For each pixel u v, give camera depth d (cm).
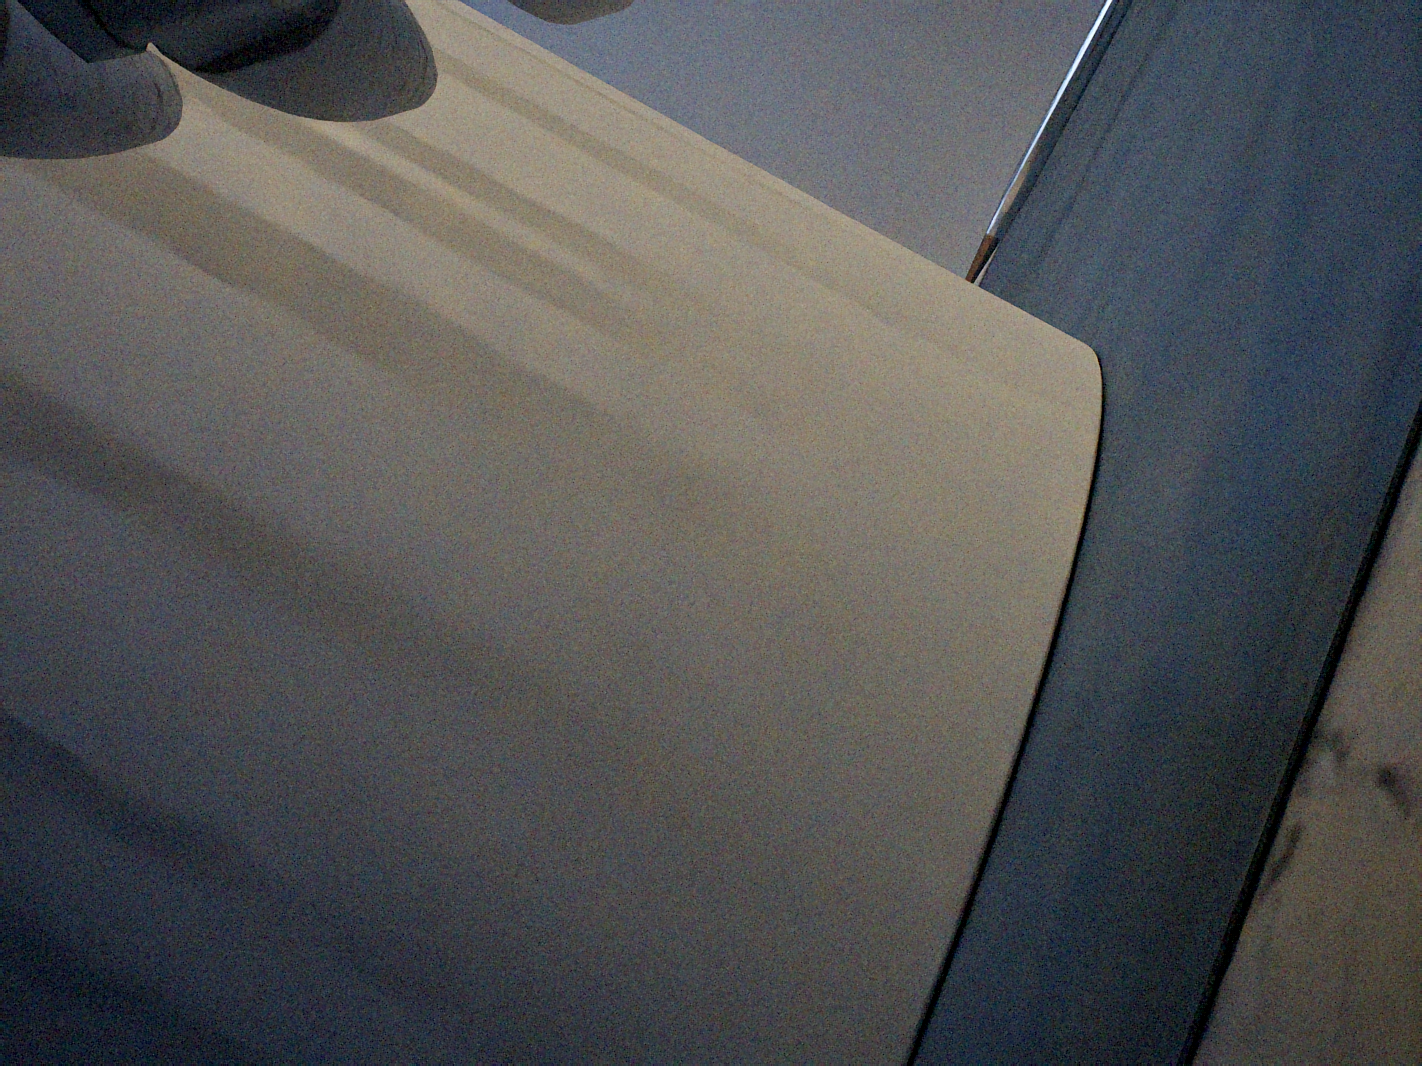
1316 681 7.5
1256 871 7.3
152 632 12.2
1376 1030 5.6
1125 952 8.3
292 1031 11.3
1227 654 9.1
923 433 15.6
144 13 7.0
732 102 76.0
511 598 12.8
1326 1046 5.8
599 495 13.6
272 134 15.6
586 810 12.1
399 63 9.5
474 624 12.7
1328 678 7.6
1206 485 11.6
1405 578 7.3
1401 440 8.0
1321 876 6.6
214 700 12.1
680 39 77.1
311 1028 11.3
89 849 11.6
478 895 11.7
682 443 14.3
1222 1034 6.8
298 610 12.5
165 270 14.0
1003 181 74.9
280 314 14.0
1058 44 77.6
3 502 12.5
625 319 15.3
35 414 12.9
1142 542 12.7
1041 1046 8.9
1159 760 9.4
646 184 17.7
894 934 12.0
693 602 13.2
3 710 11.9
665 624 13.0
